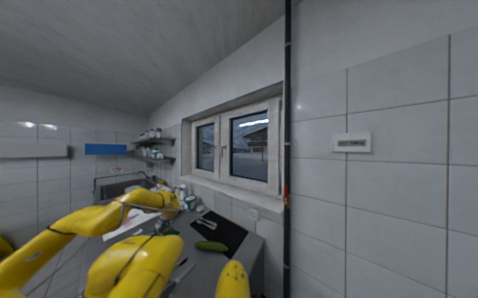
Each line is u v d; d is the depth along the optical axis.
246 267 0.428
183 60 0.774
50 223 1.272
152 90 1.168
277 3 0.471
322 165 0.421
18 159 1.127
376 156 0.338
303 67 0.462
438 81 0.276
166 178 1.443
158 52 0.711
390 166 0.322
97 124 1.558
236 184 0.853
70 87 1.116
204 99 0.909
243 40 0.631
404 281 0.307
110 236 0.578
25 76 0.949
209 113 0.991
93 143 1.529
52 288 0.808
